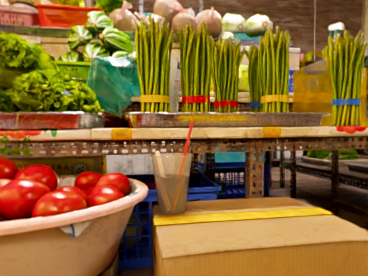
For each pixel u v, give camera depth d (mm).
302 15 3870
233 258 460
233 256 460
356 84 1006
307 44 3896
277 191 2096
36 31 1553
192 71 892
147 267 942
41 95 739
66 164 1675
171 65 1143
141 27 846
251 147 835
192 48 890
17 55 814
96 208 487
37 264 464
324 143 877
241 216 625
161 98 874
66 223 443
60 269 491
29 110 753
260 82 986
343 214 1515
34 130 723
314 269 488
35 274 470
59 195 480
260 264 469
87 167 1692
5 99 830
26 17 1566
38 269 469
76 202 491
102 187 612
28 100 738
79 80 1228
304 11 3873
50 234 455
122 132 748
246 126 826
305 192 2056
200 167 1906
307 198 1876
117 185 670
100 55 1336
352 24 4002
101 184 670
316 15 3905
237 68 1071
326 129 850
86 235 500
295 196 1898
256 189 841
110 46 1400
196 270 451
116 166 2871
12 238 431
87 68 1287
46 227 428
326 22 3934
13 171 648
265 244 477
